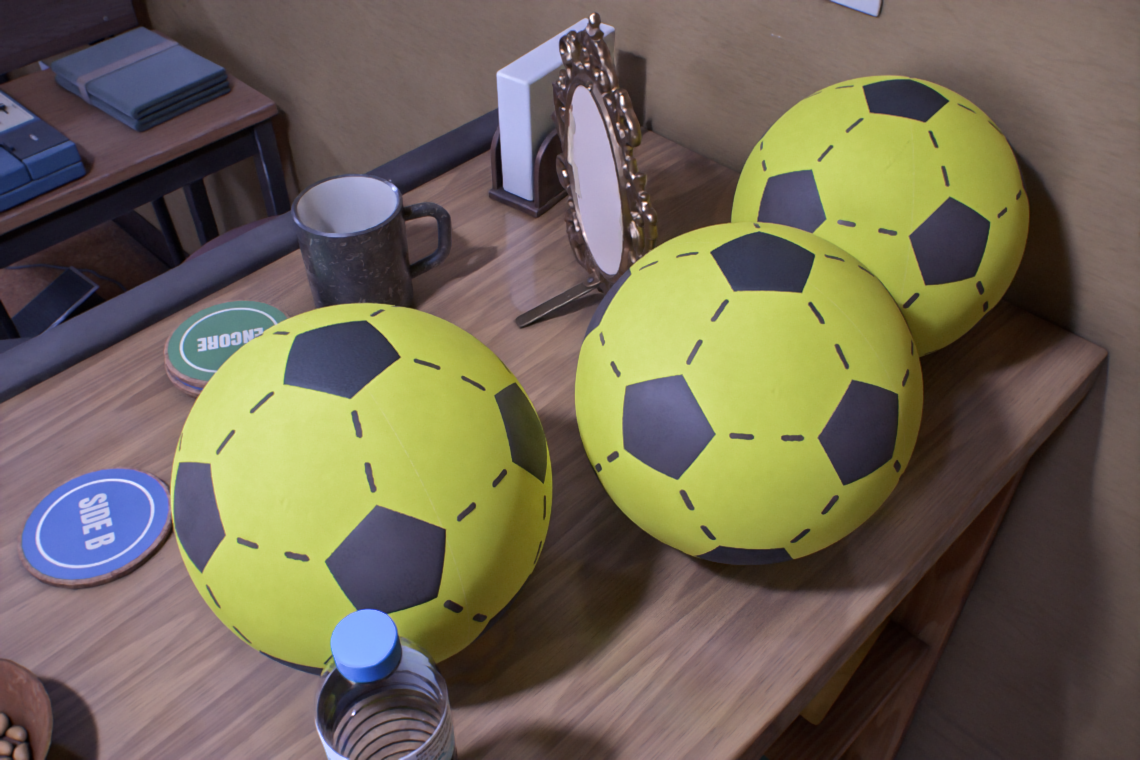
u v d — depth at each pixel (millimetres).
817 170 656
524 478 514
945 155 639
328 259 756
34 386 767
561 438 724
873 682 1051
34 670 598
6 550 659
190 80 1475
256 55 1546
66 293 2150
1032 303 814
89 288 2144
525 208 913
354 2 1285
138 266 2378
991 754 1138
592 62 678
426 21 1198
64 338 787
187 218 2135
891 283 649
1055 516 906
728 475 525
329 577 468
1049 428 760
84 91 1484
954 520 672
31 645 609
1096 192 732
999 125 759
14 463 712
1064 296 791
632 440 546
